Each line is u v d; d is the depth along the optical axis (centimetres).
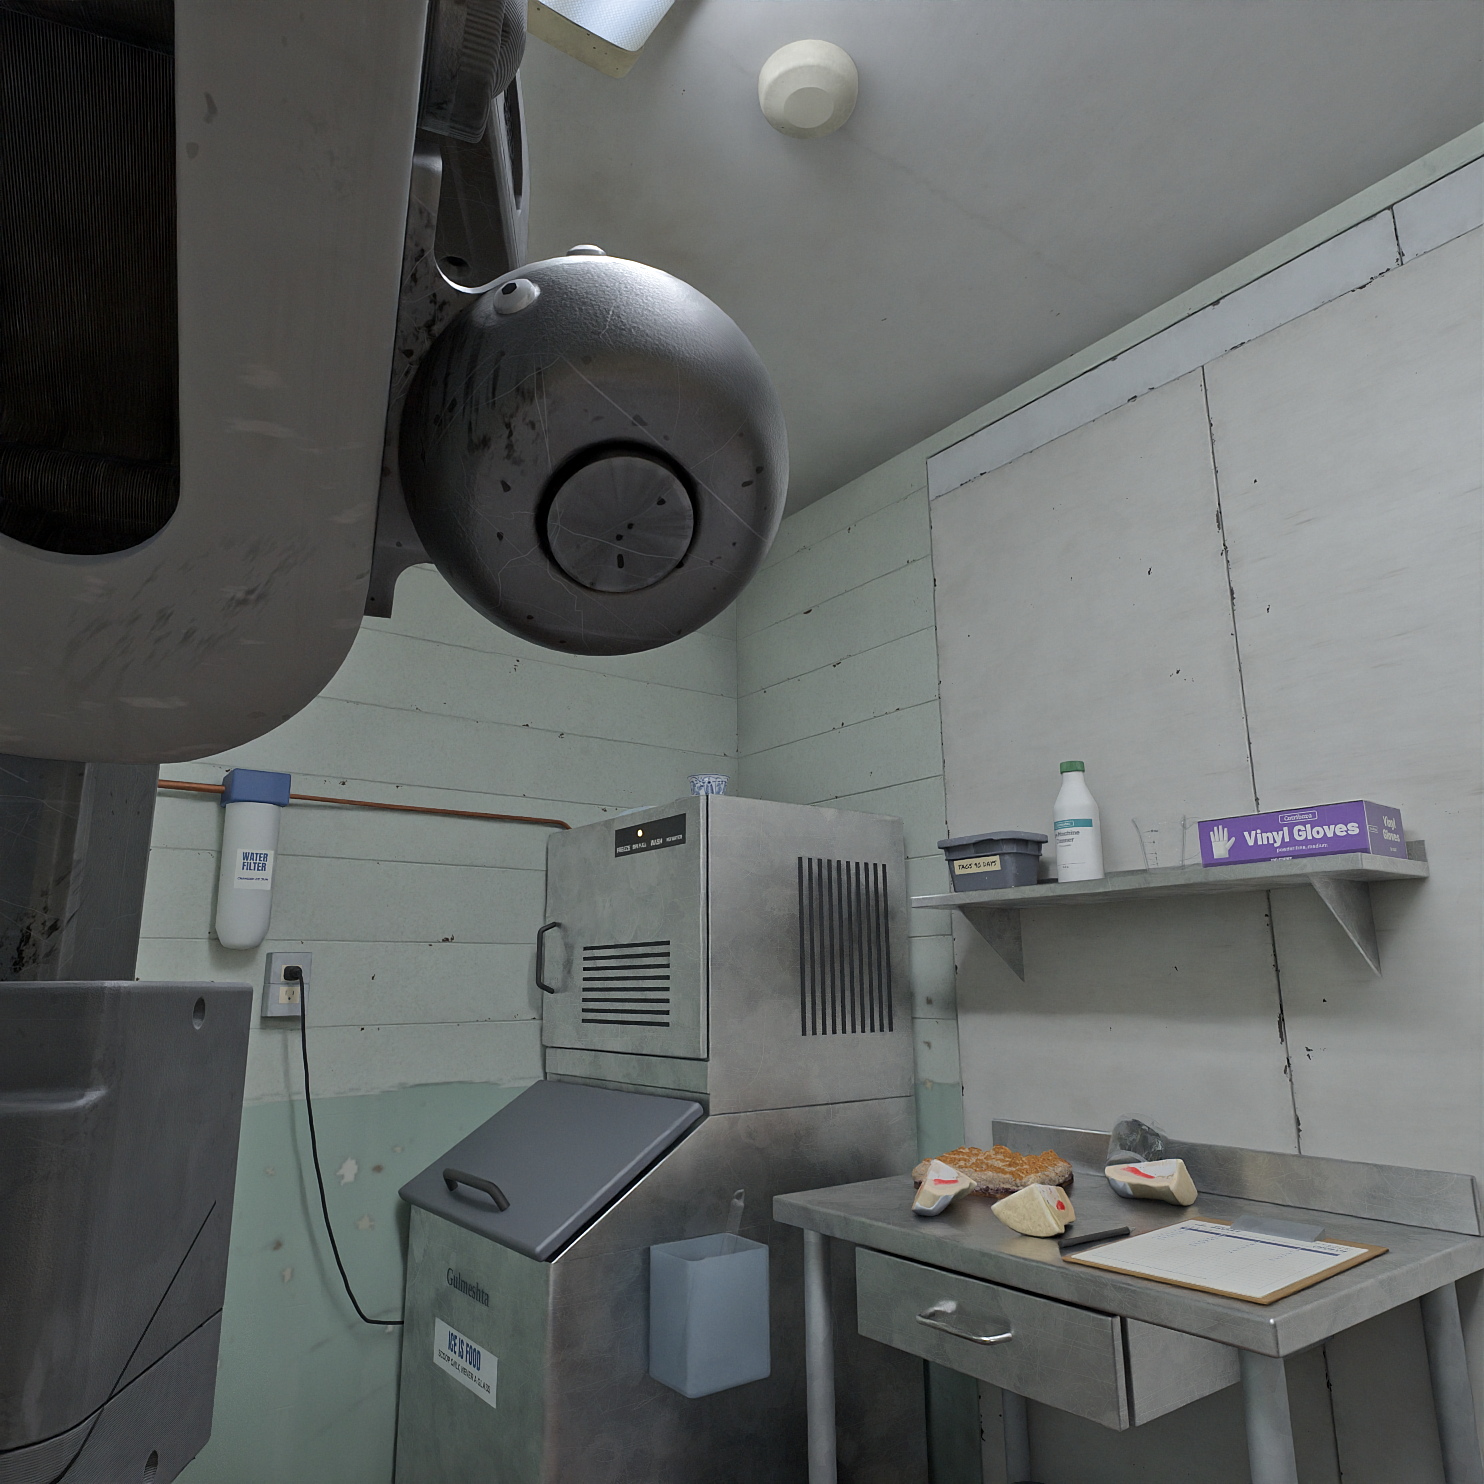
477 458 11.2
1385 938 140.7
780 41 130.5
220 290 9.5
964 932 199.8
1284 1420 99.0
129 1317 18.3
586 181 152.8
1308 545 155.9
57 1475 16.1
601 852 207.2
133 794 22.2
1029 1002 185.7
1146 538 178.6
